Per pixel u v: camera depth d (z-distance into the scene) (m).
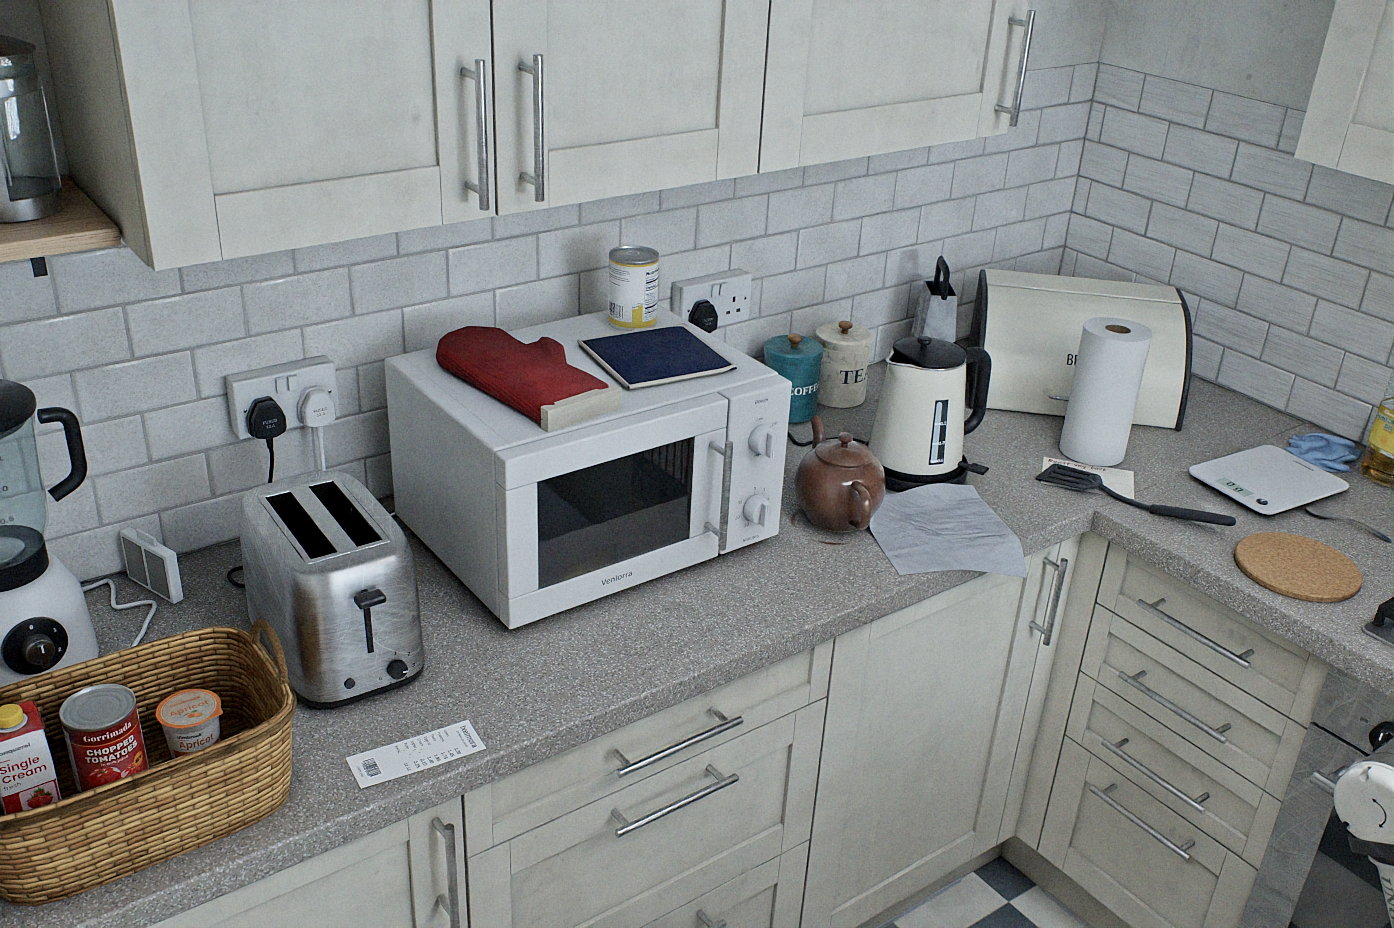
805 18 1.715
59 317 1.631
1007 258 2.700
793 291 2.371
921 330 2.457
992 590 2.117
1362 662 1.792
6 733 1.330
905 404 2.080
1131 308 2.424
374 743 1.535
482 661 1.683
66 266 1.610
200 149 1.326
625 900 1.876
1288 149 2.336
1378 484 2.232
